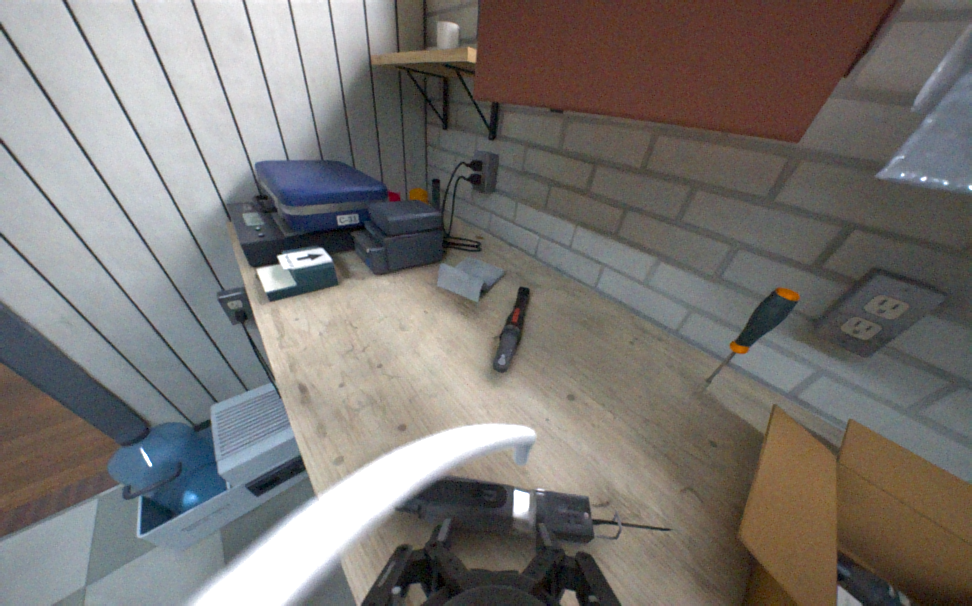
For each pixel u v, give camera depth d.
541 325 0.575
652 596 0.250
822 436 0.433
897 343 0.383
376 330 0.494
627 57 0.279
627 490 0.327
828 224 0.396
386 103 0.899
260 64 0.668
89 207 0.601
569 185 0.689
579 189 0.673
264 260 0.603
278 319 0.480
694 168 0.491
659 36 0.255
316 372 0.402
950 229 0.321
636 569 0.265
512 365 0.471
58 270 0.615
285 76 0.709
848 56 0.184
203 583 0.778
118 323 0.731
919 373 0.376
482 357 0.476
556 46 0.326
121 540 0.820
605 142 0.589
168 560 0.803
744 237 0.473
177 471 0.709
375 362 0.434
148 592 0.745
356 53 0.780
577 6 0.296
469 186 0.964
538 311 0.615
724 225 0.488
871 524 0.273
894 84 0.316
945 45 0.285
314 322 0.487
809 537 0.209
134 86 0.561
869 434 0.298
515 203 0.840
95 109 0.543
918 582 0.258
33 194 0.543
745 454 0.388
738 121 0.236
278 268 0.573
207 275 0.815
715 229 0.500
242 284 0.890
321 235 0.658
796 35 0.197
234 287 0.878
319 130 0.819
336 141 0.863
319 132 0.821
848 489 0.279
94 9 0.487
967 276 0.323
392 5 0.775
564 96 0.340
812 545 0.205
